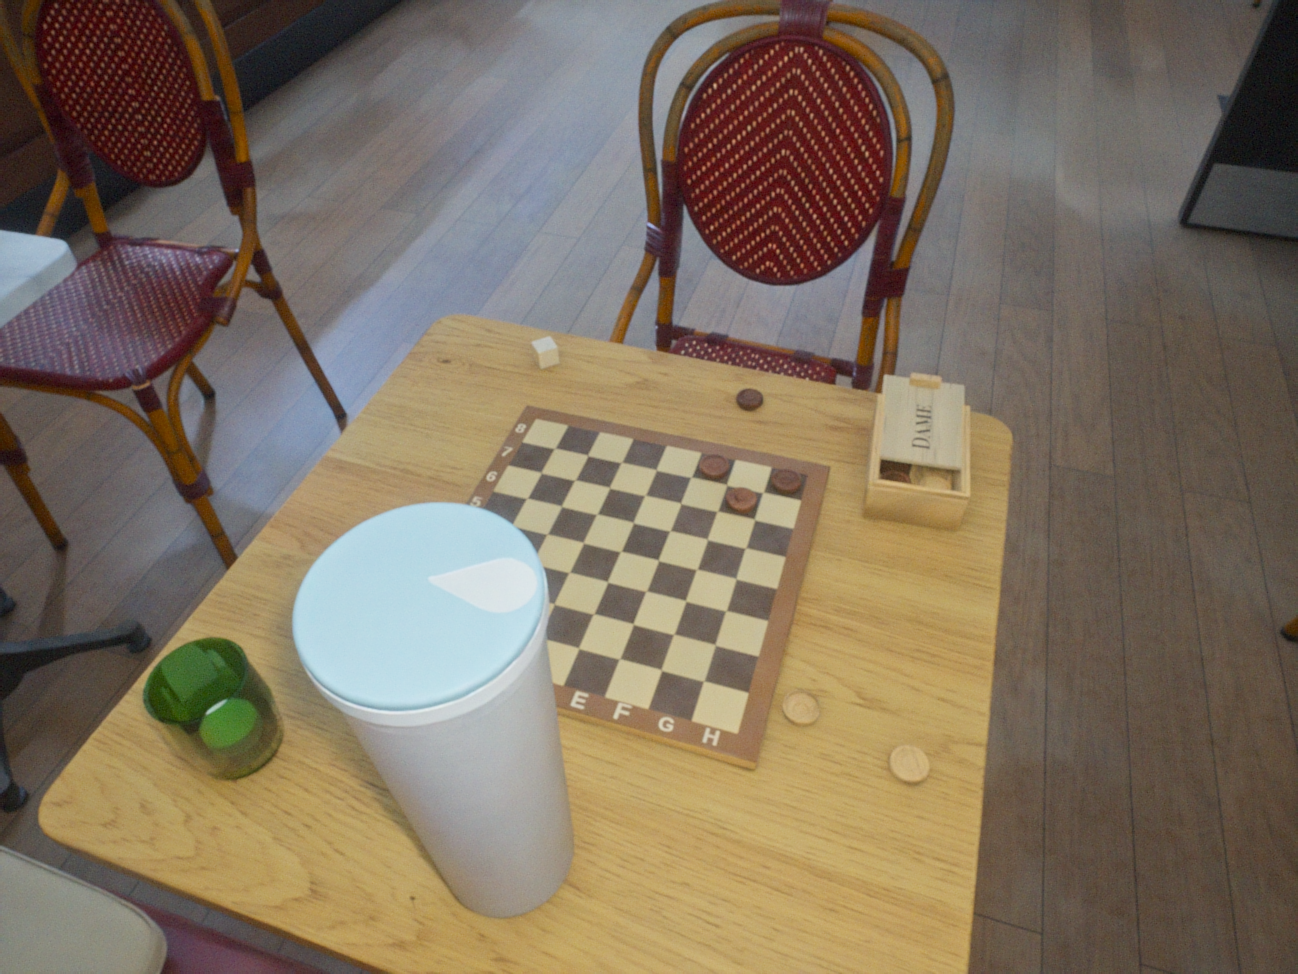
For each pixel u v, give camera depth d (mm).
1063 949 1217
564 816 526
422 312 2267
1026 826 1333
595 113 3039
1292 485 1794
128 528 1783
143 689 680
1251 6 3580
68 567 1718
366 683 353
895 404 818
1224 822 1331
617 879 576
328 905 568
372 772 630
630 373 926
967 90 3099
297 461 1904
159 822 608
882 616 711
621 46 3439
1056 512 1758
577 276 2363
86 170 1613
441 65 3351
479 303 2288
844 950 544
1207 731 1432
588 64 3327
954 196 2605
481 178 2742
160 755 642
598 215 2576
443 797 419
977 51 3330
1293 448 1866
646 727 636
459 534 405
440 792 415
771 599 710
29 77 1524
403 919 562
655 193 1325
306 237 2528
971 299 2253
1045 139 2837
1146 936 1226
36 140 2409
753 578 725
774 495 787
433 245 2484
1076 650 1541
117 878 1310
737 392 902
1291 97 2175
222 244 2512
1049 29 3462
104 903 809
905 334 2161
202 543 1752
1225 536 1707
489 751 399
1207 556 1675
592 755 635
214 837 600
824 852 584
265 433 1967
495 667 358
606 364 937
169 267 1602
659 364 935
